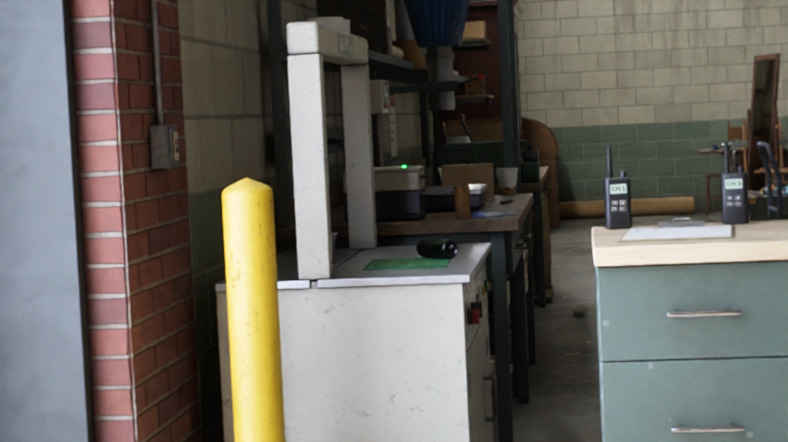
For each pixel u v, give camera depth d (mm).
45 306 3606
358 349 4101
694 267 3239
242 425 3664
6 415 3632
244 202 3624
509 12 7541
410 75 7760
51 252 3597
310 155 4088
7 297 3615
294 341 4117
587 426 6217
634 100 18500
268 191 3653
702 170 18467
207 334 4377
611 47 18491
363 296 4091
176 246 4100
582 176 18618
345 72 4981
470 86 10406
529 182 7848
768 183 10179
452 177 6271
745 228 3537
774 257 3196
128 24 3730
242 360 3650
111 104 3609
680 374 3255
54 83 3572
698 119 18436
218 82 4633
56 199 3588
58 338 3608
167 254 3992
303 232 4102
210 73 4534
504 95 6870
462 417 4083
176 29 4184
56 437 3622
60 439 3622
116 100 3610
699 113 18431
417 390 4091
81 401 3611
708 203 17814
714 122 18418
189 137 4259
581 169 18614
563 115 18599
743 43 18329
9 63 3581
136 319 3692
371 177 4994
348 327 4100
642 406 3268
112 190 3621
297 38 4073
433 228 5208
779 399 3237
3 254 3609
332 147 6461
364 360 4101
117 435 3656
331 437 4122
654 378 3261
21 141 3589
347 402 4112
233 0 4879
